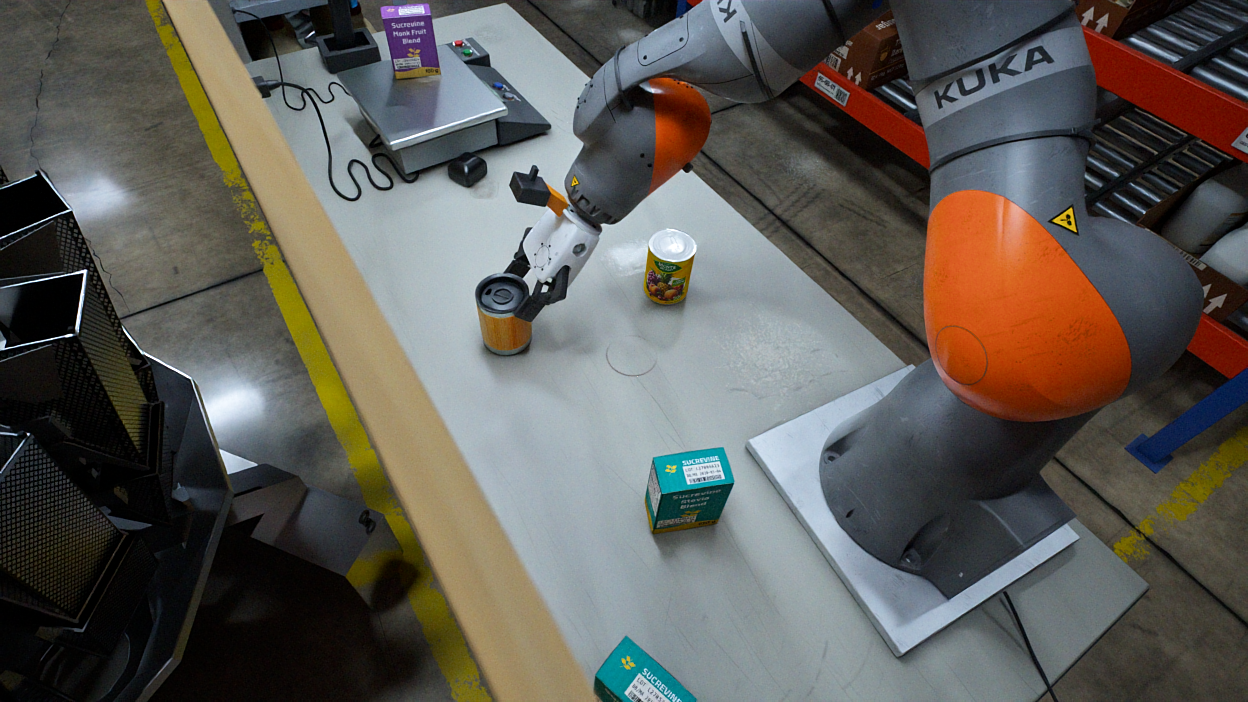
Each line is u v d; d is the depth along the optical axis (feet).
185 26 0.744
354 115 4.553
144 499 3.245
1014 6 1.740
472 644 0.357
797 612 2.613
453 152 4.210
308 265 0.524
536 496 2.865
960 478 2.310
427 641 5.054
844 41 2.271
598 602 2.599
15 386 2.477
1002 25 1.757
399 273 3.648
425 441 0.431
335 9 4.640
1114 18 5.249
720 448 2.607
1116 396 1.796
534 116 4.466
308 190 0.580
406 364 0.469
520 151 4.392
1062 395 1.747
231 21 2.425
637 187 2.770
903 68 7.670
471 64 4.818
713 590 2.650
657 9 11.479
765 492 2.930
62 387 2.607
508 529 2.766
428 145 4.070
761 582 2.680
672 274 3.411
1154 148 7.072
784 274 3.791
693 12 2.375
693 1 9.227
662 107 2.598
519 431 3.062
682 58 2.361
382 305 3.498
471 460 2.957
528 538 2.746
